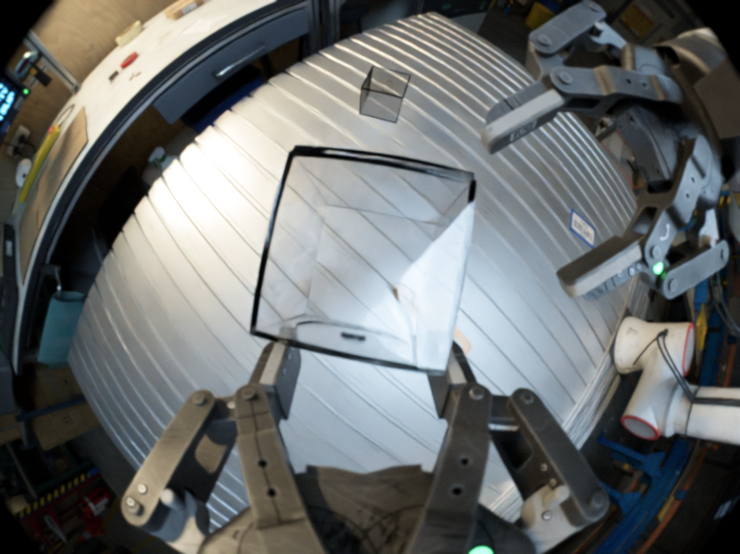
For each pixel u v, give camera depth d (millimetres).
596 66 1706
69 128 221
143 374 364
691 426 109
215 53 347
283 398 91
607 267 67
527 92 65
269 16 348
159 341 370
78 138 225
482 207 436
